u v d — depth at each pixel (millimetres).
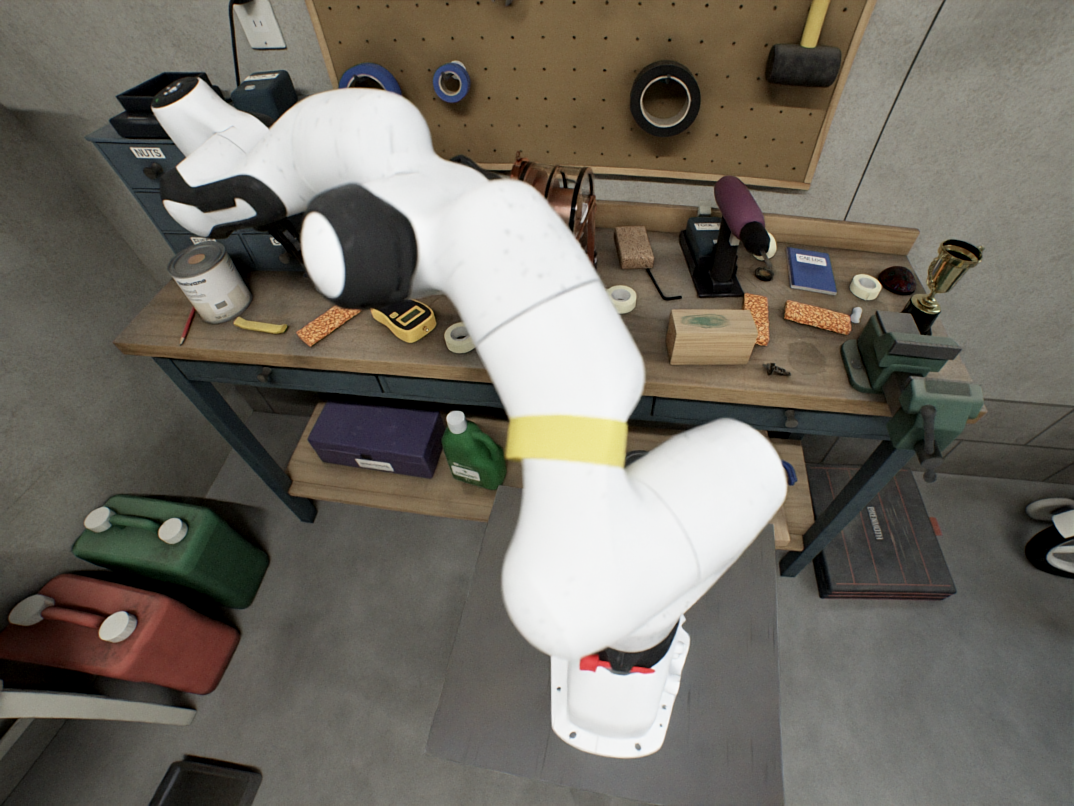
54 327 1125
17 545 1094
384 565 1494
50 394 1129
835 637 1320
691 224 971
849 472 1551
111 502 1252
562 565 336
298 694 1265
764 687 614
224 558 1293
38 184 1076
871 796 1095
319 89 913
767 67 745
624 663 522
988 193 898
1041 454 1478
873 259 1002
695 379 806
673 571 350
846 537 1416
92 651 1022
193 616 1175
